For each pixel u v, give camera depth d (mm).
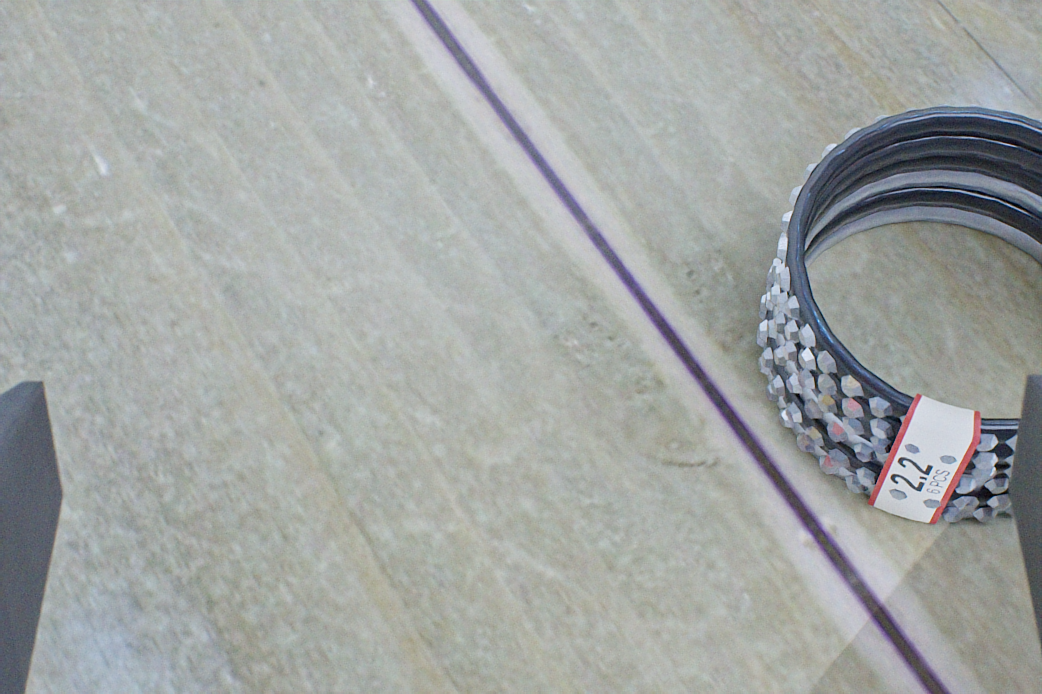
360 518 279
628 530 279
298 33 328
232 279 301
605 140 317
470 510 280
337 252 304
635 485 283
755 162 315
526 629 270
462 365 293
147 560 275
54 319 296
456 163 314
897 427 261
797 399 280
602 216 309
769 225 309
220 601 272
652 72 325
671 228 308
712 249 306
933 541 279
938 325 299
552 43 328
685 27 331
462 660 268
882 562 277
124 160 313
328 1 332
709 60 327
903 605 274
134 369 292
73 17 328
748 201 311
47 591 272
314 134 316
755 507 282
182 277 301
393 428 287
